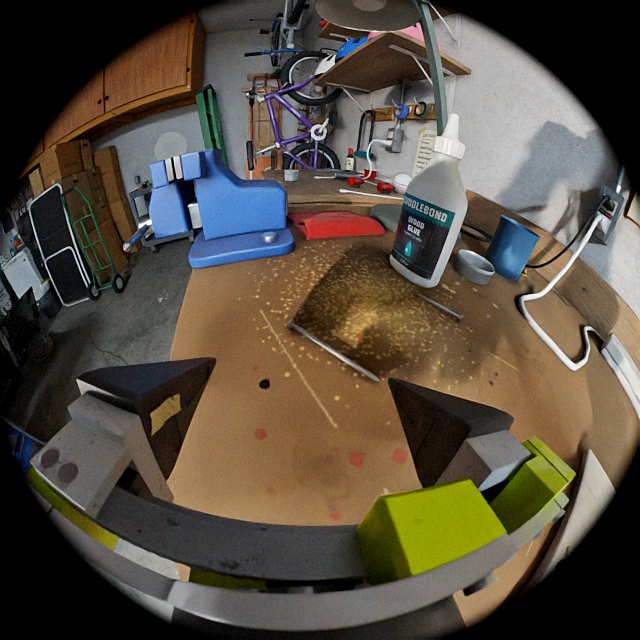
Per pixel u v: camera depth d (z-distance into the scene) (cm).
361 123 76.1
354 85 60.4
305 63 121.9
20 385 57.2
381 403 12.1
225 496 7.7
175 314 139.0
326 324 16.5
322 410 11.7
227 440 9.9
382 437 10.6
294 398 12.1
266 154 212.0
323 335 15.7
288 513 7.5
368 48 26.8
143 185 165.2
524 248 22.0
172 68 67.1
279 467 9.2
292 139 100.4
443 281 22.7
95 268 145.3
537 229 29.5
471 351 15.4
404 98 52.2
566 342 16.9
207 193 19.3
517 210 34.9
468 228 43.4
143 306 142.7
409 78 41.9
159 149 155.6
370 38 22.6
